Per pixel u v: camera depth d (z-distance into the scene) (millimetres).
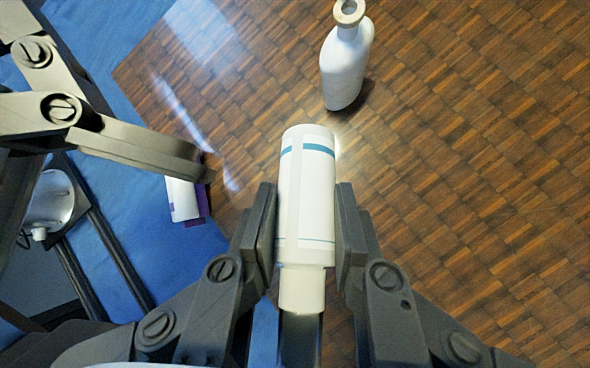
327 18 443
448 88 388
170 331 58
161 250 496
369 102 416
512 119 364
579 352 328
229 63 485
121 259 497
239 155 466
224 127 478
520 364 50
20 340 76
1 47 74
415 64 402
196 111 496
